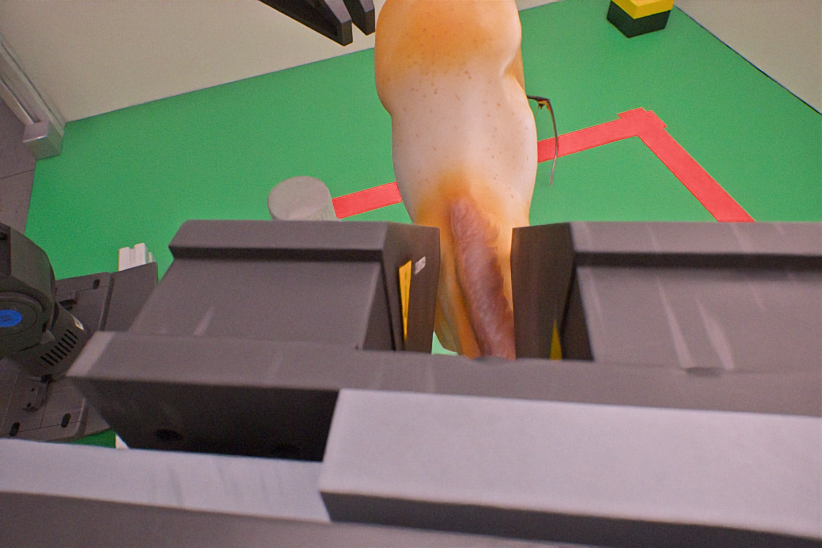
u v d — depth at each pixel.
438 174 0.163
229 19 0.796
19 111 0.768
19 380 0.515
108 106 0.842
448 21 0.159
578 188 0.666
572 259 0.055
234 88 0.860
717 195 0.640
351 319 0.052
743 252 0.051
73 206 0.725
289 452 0.052
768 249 0.051
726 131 0.705
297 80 0.859
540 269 0.081
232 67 0.853
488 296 0.136
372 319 0.054
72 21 0.736
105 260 0.661
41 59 0.761
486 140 0.162
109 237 0.684
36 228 0.705
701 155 0.682
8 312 0.426
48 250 0.679
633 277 0.053
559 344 0.062
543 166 0.695
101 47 0.772
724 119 0.719
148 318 0.055
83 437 0.490
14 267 0.419
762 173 0.655
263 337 0.052
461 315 0.141
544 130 0.737
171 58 0.814
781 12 0.723
